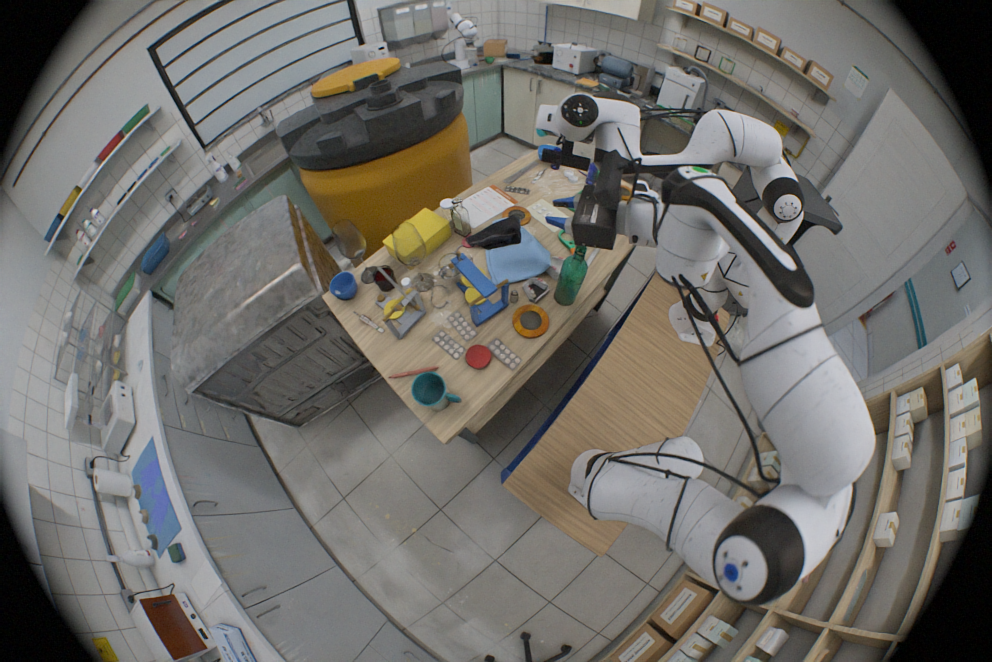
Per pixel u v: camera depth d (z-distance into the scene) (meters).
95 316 0.713
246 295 0.769
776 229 0.449
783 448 0.162
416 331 0.796
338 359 1.231
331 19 1.144
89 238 0.568
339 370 1.302
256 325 0.786
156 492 0.514
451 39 1.893
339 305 0.842
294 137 0.926
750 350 0.216
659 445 0.468
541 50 1.763
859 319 1.680
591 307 1.540
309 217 1.798
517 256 0.857
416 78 0.968
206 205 1.249
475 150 2.630
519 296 0.835
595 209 0.461
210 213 1.191
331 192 1.116
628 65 1.471
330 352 1.157
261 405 1.094
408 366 0.753
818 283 1.312
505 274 0.861
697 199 0.267
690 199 0.276
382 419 1.540
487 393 0.718
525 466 0.780
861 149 0.510
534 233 0.940
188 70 0.658
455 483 1.388
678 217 0.307
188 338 0.707
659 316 0.974
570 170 1.080
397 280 0.873
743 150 0.353
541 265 0.834
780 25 0.489
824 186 1.039
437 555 1.212
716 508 0.259
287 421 1.352
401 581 1.135
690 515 0.280
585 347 1.697
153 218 1.059
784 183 0.331
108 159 0.450
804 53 0.508
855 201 0.740
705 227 0.289
